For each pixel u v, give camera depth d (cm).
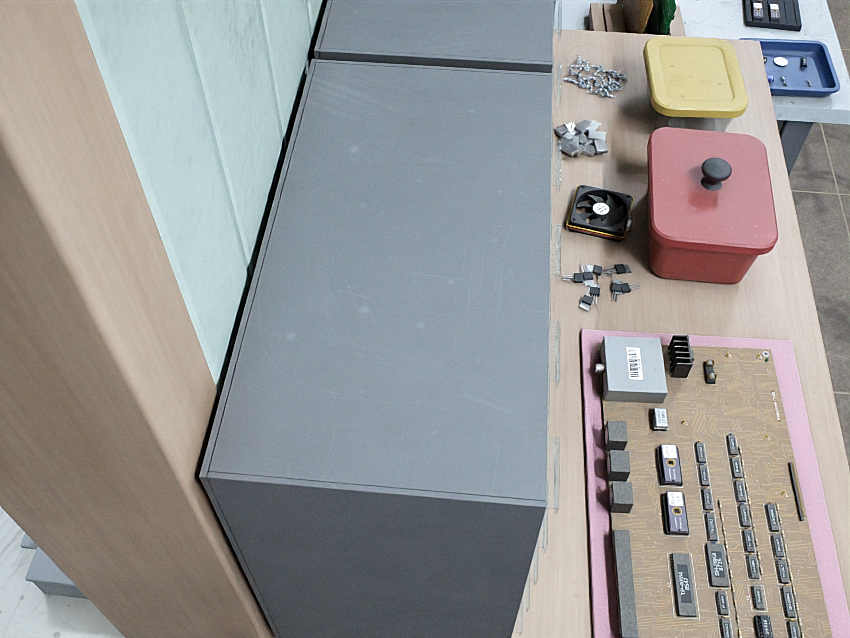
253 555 45.1
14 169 22.4
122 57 28.0
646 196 99.7
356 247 45.6
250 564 46.3
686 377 84.1
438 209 47.1
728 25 138.0
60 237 24.7
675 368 82.9
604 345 84.1
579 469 79.6
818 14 139.8
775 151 104.0
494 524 39.0
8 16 21.1
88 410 32.6
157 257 32.1
